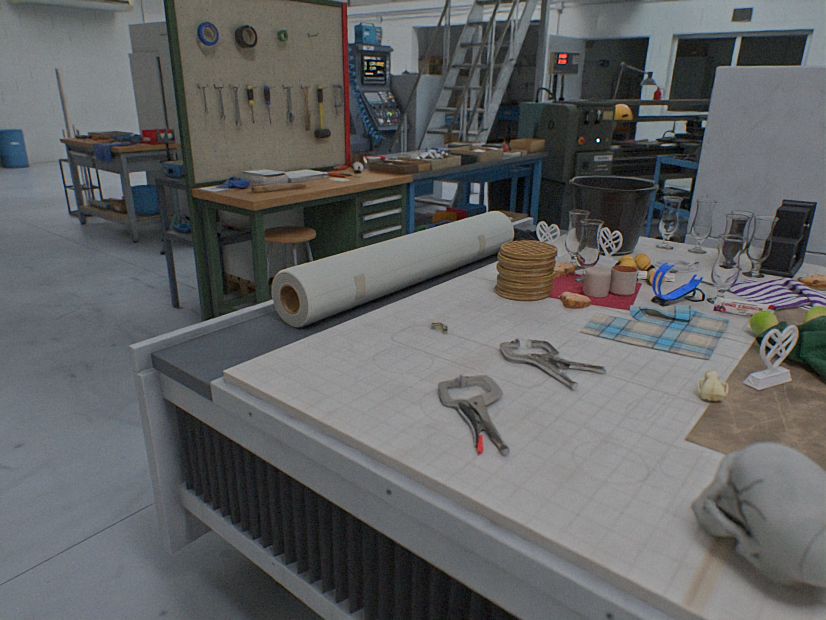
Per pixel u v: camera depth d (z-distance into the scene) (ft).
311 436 3.802
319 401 4.052
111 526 6.612
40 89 33.827
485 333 5.184
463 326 5.327
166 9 9.767
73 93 35.172
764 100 7.942
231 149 11.291
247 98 11.300
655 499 3.135
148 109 19.534
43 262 16.007
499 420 3.850
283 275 5.432
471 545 3.106
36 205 23.104
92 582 5.877
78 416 8.750
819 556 2.347
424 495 3.268
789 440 3.660
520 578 2.942
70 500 7.011
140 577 5.941
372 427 3.755
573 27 30.447
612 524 2.953
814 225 7.956
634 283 6.076
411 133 22.491
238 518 4.999
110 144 17.648
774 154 8.032
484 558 3.071
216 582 5.891
